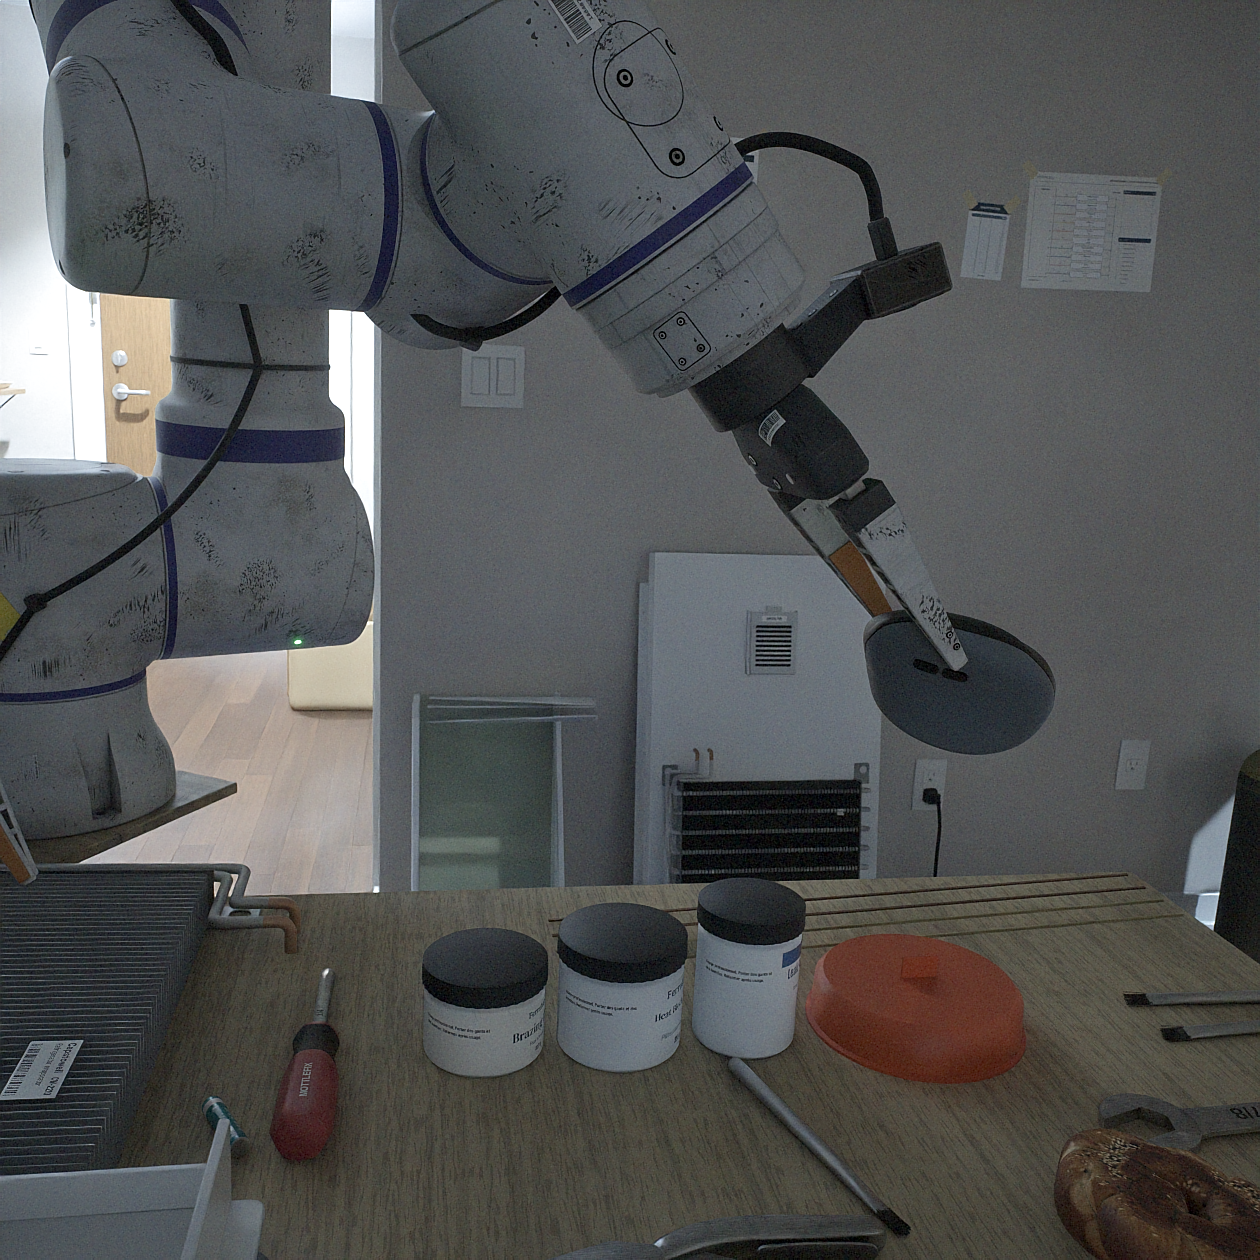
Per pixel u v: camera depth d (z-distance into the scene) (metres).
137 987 0.675
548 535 2.313
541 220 0.511
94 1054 0.611
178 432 0.984
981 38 2.247
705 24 2.160
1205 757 2.668
